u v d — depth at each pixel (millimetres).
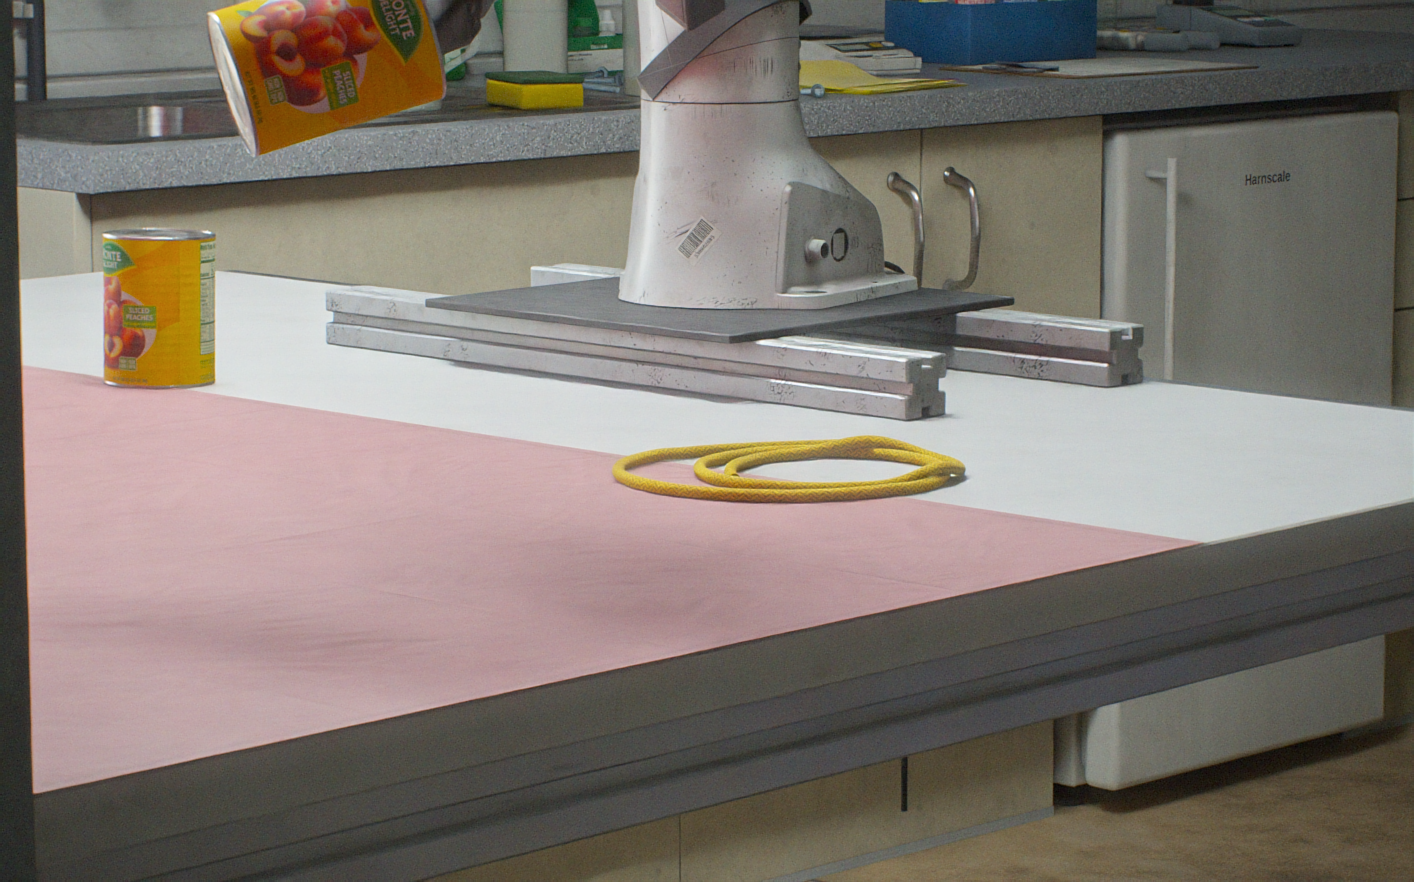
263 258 3907
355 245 3986
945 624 2002
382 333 2916
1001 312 2822
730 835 4544
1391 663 5403
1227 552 2169
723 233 2787
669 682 1860
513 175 4123
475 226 4094
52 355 2900
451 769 1765
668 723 1877
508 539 2160
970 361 2813
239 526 2199
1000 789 4864
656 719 1857
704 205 2787
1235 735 5043
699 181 2787
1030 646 2069
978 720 2045
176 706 1755
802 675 1927
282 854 1726
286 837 1712
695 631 1916
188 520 2217
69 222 3748
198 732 1705
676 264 2794
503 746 1786
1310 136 5020
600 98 4384
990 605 2026
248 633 1911
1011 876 4656
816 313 2765
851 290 2826
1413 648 5435
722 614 1957
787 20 2796
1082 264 4767
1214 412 2625
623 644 1886
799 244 2809
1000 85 4633
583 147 4139
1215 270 4916
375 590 2017
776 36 2788
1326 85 5004
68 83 4431
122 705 1757
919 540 2157
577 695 1817
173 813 1652
